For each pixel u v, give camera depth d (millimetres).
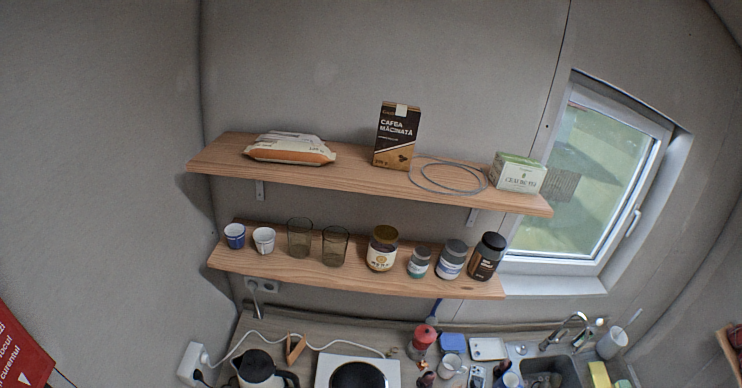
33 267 240
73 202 331
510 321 1196
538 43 602
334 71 683
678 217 854
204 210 850
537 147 756
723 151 641
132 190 495
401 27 618
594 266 1147
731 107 524
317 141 710
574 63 614
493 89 682
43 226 265
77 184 337
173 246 680
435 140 768
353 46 648
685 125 635
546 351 1097
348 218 914
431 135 761
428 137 765
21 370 155
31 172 234
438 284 792
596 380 924
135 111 463
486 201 606
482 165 778
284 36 637
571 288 1139
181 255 725
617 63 587
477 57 643
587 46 581
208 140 789
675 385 938
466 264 875
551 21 565
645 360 1326
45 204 268
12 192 201
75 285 333
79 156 334
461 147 774
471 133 751
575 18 547
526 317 1183
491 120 727
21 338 172
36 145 237
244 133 761
